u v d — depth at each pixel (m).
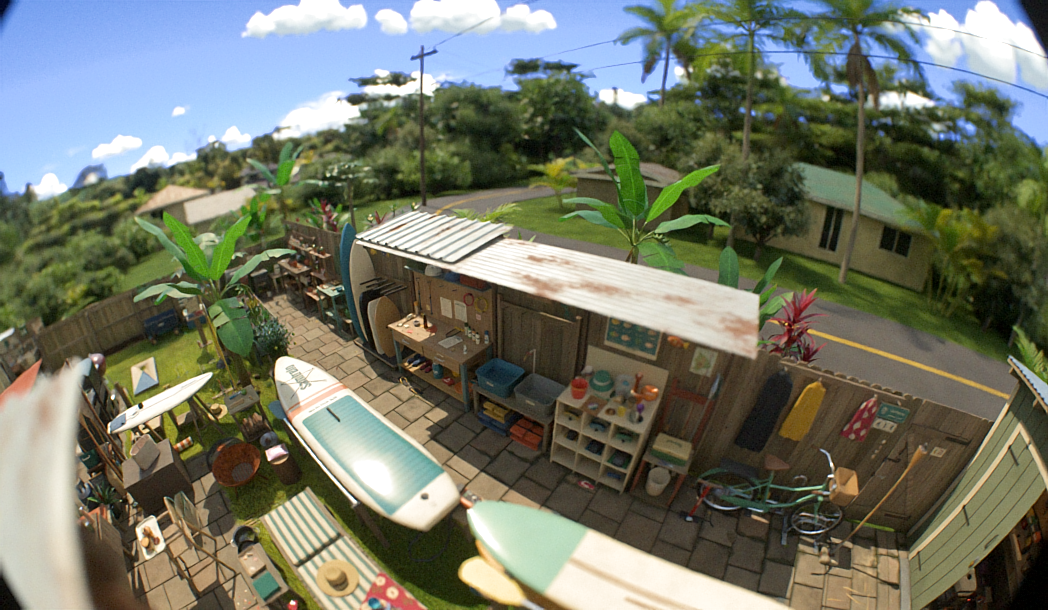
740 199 10.170
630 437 3.080
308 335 6.113
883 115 13.783
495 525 1.998
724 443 3.041
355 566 2.095
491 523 2.015
